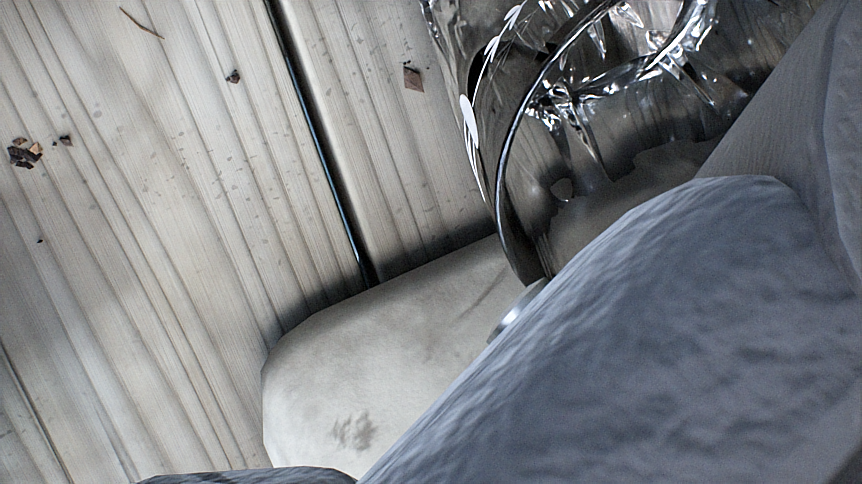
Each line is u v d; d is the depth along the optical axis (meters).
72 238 0.533
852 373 0.052
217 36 0.515
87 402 0.561
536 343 0.055
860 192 0.053
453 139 0.554
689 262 0.054
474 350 0.530
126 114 0.519
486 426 0.053
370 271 0.583
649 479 0.051
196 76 0.519
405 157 0.552
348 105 0.538
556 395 0.053
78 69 0.508
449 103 0.547
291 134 0.537
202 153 0.531
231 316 0.561
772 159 0.057
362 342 0.540
